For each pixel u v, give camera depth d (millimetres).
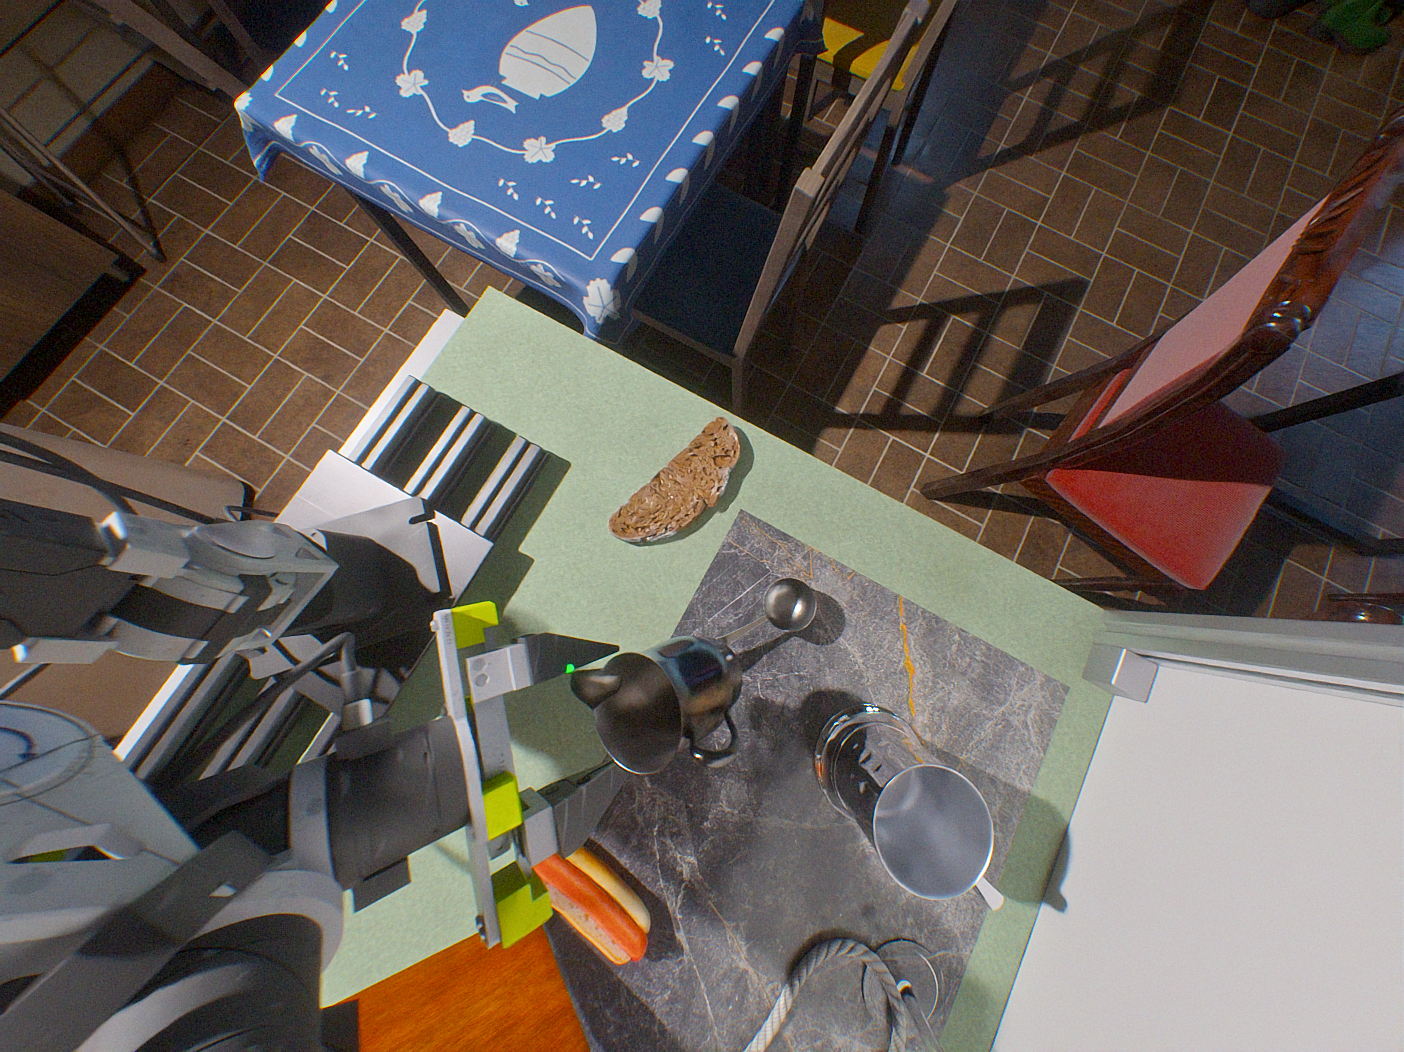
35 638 218
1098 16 1796
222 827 157
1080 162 1660
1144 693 409
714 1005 386
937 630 449
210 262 1505
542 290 763
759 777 421
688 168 724
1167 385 693
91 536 224
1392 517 1427
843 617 450
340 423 1410
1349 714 290
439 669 433
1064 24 1784
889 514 472
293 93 735
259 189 1562
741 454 481
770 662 440
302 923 145
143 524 249
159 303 1473
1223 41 1786
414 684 430
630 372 496
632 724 273
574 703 430
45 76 1390
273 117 722
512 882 212
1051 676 444
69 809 122
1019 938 401
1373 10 1694
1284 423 1149
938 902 404
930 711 435
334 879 169
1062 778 427
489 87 746
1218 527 912
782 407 1452
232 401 1416
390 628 396
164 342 1448
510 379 491
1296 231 654
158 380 1423
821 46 883
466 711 239
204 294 1483
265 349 1451
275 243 1524
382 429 448
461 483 468
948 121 1682
